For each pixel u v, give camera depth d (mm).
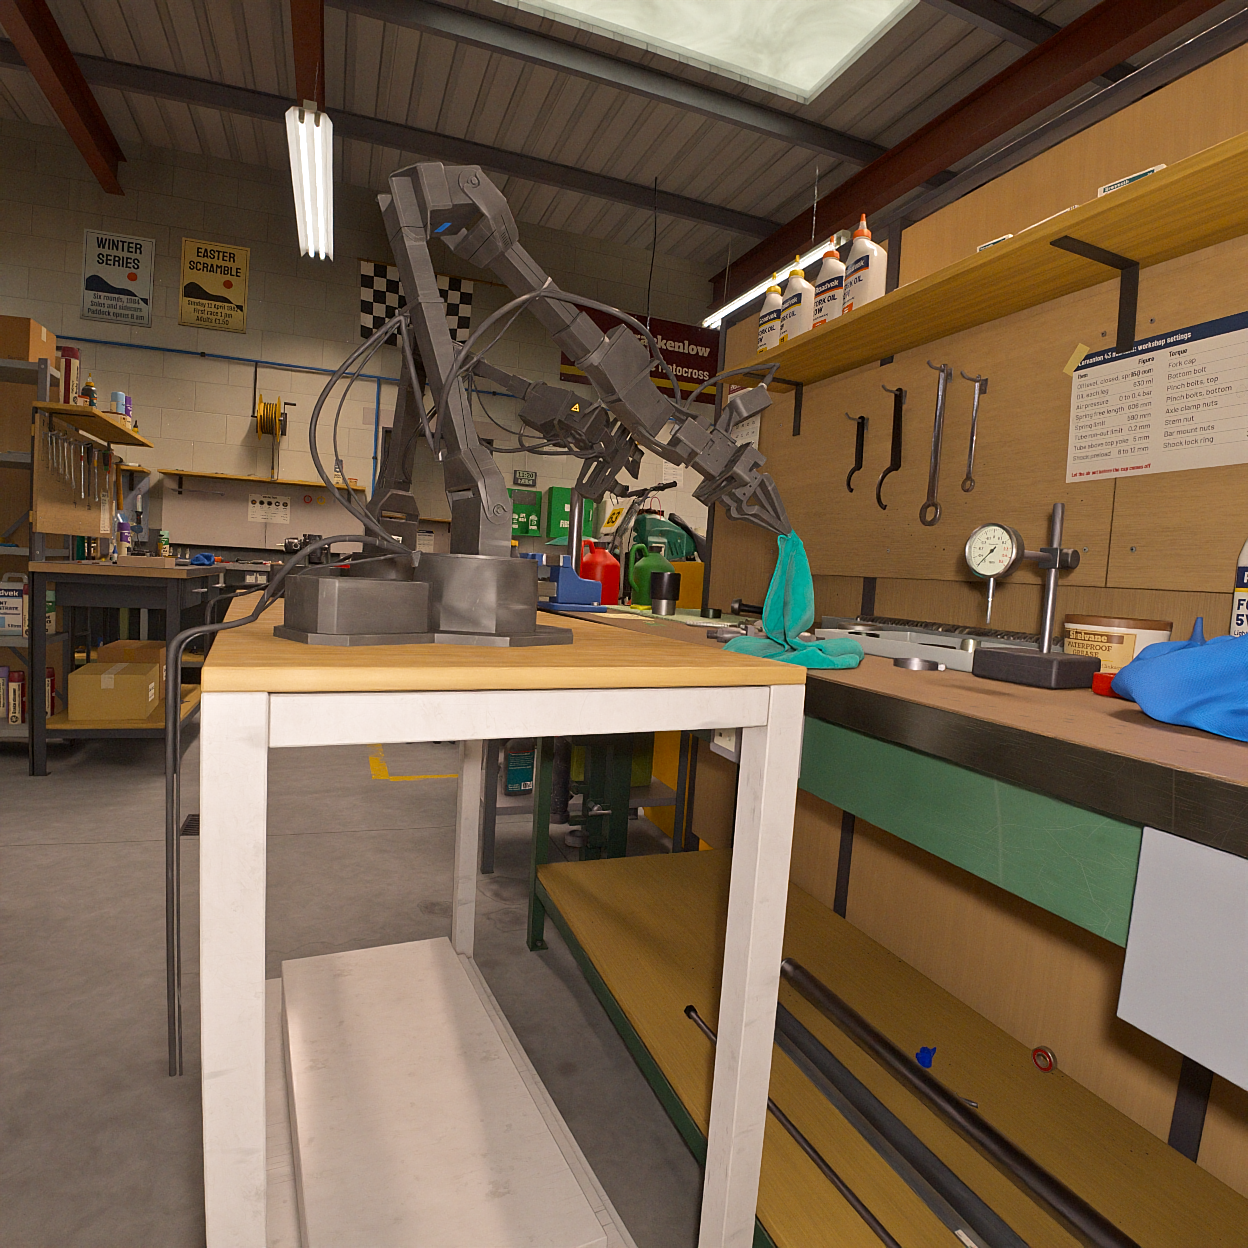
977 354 1393
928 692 675
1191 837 408
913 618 1589
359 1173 856
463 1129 942
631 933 1575
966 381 1418
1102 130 1190
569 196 5714
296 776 3253
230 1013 468
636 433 843
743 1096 674
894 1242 817
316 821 2717
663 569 2567
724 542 2384
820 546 1844
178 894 646
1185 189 885
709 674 613
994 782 614
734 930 682
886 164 4651
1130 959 454
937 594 1526
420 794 3125
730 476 873
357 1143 903
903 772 715
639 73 4145
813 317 1718
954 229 1501
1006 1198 903
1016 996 1303
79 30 3953
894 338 1540
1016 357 1309
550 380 6394
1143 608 1121
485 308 6141
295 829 2621
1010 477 1317
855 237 1585
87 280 5104
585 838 2093
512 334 6241
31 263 4979
